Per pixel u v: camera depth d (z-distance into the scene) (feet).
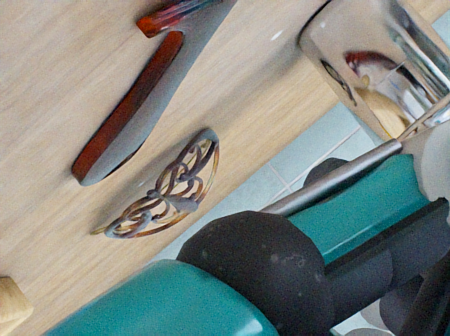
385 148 0.298
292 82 1.784
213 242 0.262
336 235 0.273
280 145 2.311
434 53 1.418
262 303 0.253
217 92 1.464
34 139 1.074
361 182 0.288
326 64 1.472
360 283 0.270
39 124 1.045
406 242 0.276
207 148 1.633
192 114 1.473
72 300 2.148
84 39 0.931
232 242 0.260
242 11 1.204
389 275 0.277
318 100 2.144
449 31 2.334
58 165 1.220
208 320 0.239
